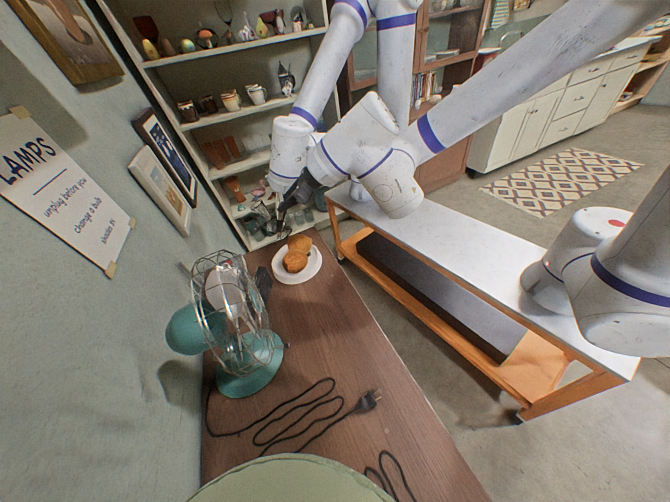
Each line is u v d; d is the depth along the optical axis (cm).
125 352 43.8
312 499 18.2
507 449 96.5
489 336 100.4
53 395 30.5
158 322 56.2
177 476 43.4
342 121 44.4
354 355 61.6
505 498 87.2
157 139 101.3
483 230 98.0
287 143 57.8
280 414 54.3
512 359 101.4
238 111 139.9
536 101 205.0
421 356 127.6
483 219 200.4
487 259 86.7
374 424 50.4
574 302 52.2
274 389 58.4
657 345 43.6
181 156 126.1
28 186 38.6
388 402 52.9
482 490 41.3
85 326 38.5
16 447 25.5
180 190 107.7
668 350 43.4
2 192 34.4
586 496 84.8
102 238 49.5
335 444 48.9
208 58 140.3
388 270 138.5
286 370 61.3
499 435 99.9
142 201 72.5
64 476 28.2
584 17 32.6
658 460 88.5
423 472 44.0
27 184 38.6
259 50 148.2
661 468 87.0
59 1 70.3
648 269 38.4
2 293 29.8
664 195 34.1
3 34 47.5
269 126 176.6
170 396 50.0
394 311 149.6
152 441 41.5
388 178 46.8
